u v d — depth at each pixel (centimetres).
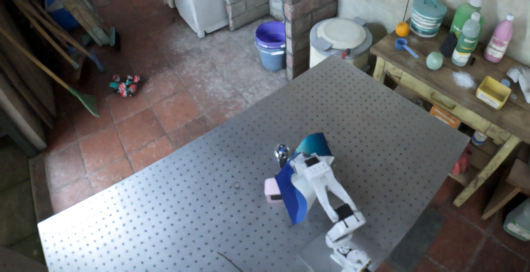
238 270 53.4
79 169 132.9
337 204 70.6
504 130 97.3
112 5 294.1
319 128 93.6
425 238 115.1
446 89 111.0
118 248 52.4
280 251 58.7
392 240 60.8
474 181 115.0
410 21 152.9
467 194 120.4
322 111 99.9
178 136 166.2
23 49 128.2
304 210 63.6
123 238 55.1
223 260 55.2
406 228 63.4
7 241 82.5
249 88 206.6
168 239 57.7
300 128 94.0
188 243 57.8
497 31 118.0
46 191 114.3
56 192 116.1
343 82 112.2
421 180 75.9
